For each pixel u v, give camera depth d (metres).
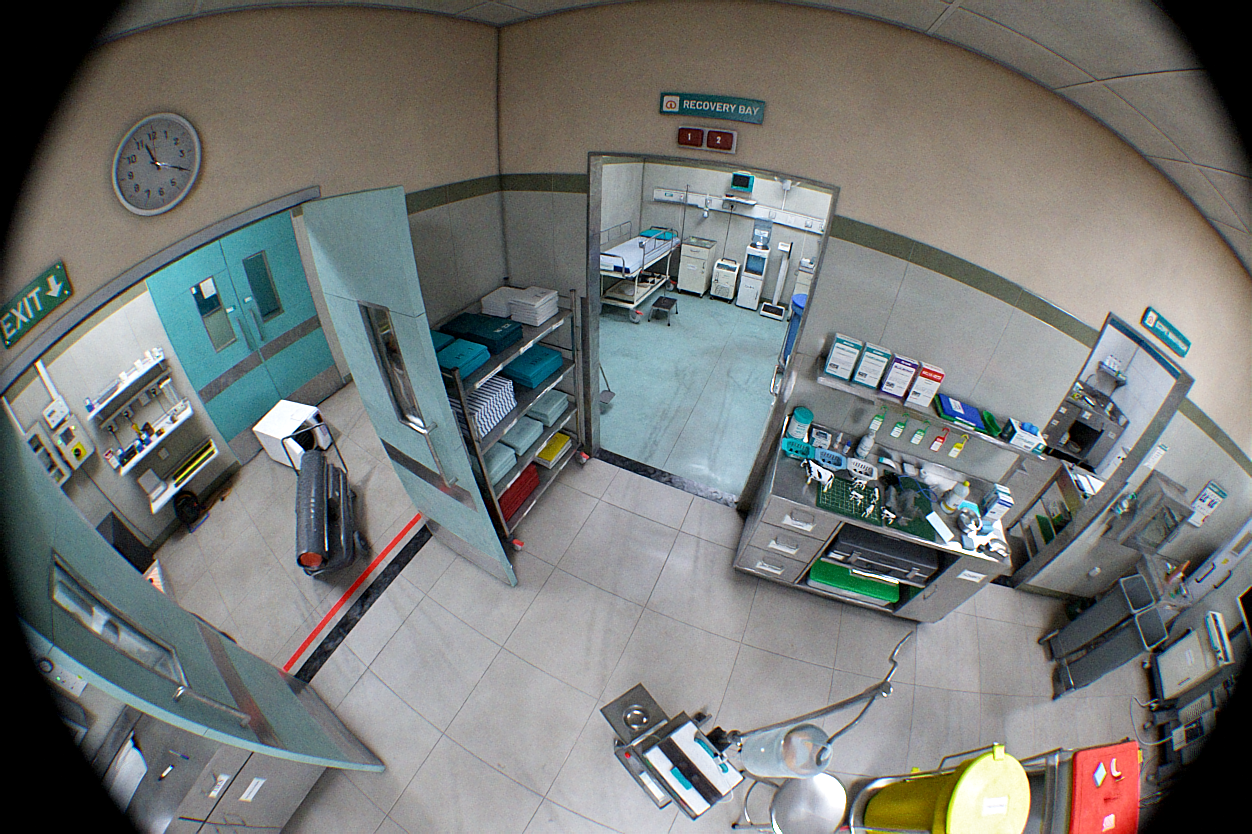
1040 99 0.617
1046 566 1.644
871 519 1.527
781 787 0.888
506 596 1.972
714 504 2.627
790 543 1.825
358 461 2.629
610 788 1.192
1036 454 1.229
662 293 5.639
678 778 0.545
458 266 1.842
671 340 4.468
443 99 1.285
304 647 1.407
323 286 1.122
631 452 2.989
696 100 1.283
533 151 1.706
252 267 2.510
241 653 0.846
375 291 0.975
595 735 1.406
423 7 0.868
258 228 1.960
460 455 1.324
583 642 1.806
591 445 2.839
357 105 0.935
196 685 0.408
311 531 1.596
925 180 1.094
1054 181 0.771
